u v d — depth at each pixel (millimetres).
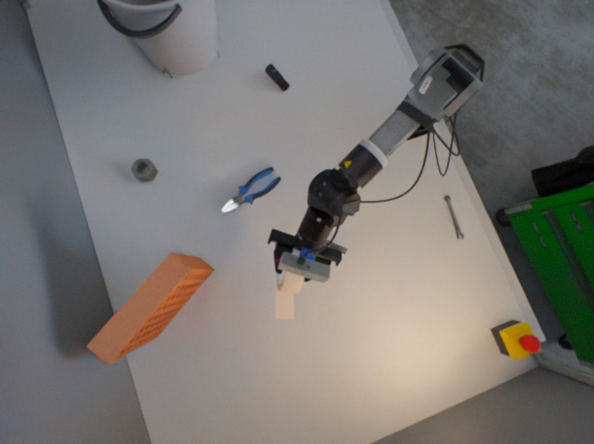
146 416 690
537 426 582
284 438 700
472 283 781
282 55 848
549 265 1397
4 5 731
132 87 808
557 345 1585
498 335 741
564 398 626
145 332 578
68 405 499
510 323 752
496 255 799
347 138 821
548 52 1855
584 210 1136
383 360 739
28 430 418
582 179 1228
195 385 706
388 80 855
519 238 1507
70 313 579
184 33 673
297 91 834
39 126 695
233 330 729
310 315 745
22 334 462
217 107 813
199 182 779
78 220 714
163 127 796
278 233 568
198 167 785
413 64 871
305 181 796
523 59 1837
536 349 686
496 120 1763
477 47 1831
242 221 770
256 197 766
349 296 758
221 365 716
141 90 808
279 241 558
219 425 696
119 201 760
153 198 766
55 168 698
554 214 1285
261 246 764
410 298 766
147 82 812
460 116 1754
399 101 847
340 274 765
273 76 810
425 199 808
